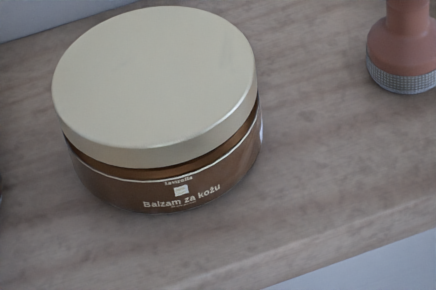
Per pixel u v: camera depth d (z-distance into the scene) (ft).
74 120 1.354
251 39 1.635
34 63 1.653
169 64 1.405
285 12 1.669
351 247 1.407
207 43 1.425
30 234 1.422
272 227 1.386
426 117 1.487
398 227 1.412
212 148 1.346
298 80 1.563
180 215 1.416
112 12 1.716
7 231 1.430
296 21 1.652
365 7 1.657
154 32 1.452
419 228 1.430
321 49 1.603
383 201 1.395
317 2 1.677
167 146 1.313
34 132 1.551
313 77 1.564
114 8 1.726
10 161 1.517
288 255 1.374
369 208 1.389
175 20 1.464
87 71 1.414
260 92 1.555
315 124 1.501
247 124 1.396
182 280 1.345
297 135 1.490
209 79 1.377
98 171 1.379
